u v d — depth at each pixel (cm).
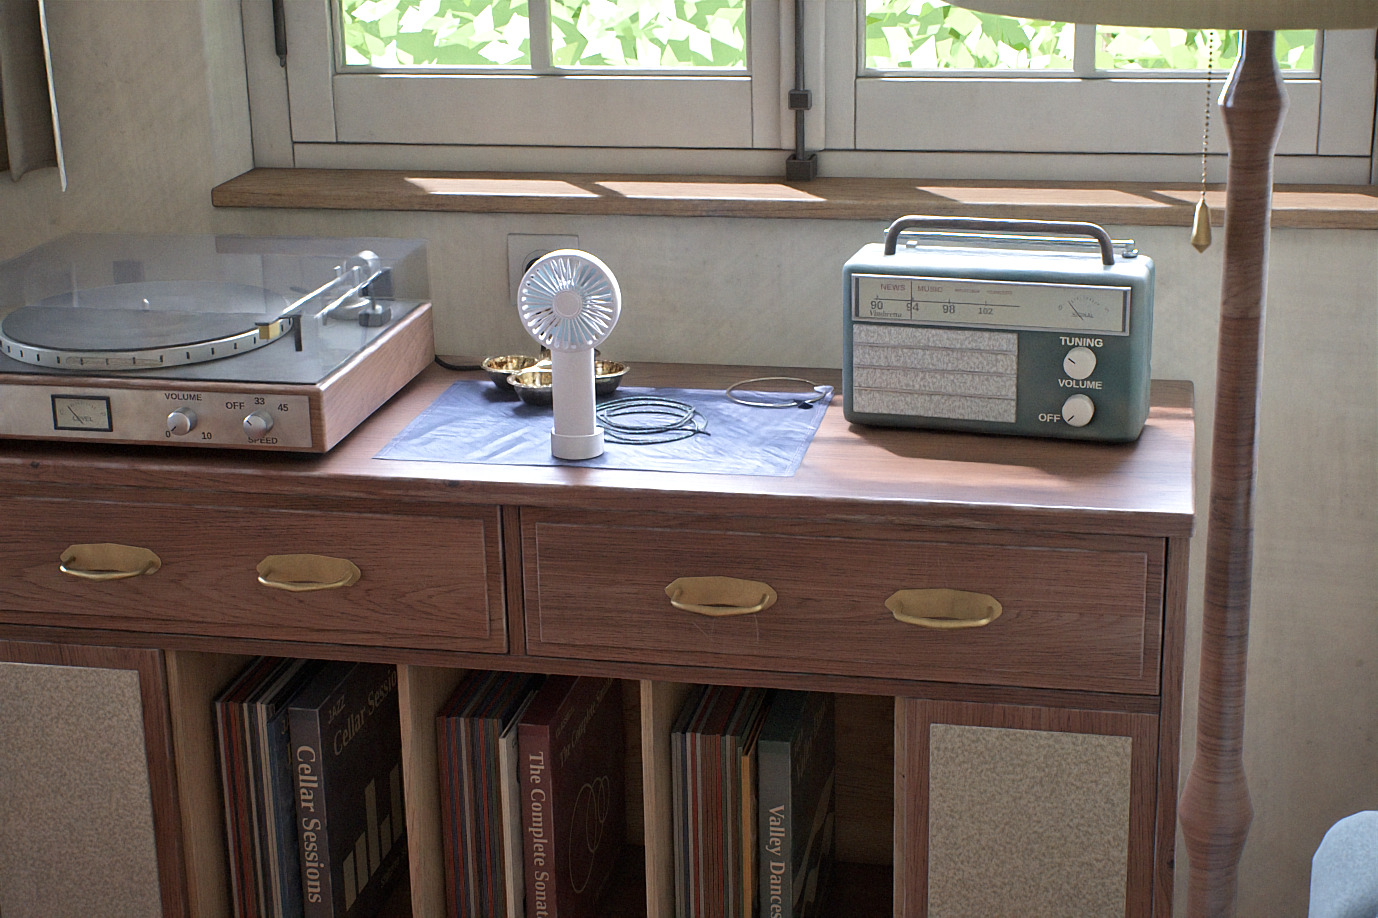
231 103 265.5
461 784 238.8
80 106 263.9
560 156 263.8
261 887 248.1
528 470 219.5
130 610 230.6
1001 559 208.9
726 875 235.3
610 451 224.1
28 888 244.3
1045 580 208.6
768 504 211.2
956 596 210.8
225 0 262.6
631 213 249.9
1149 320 222.6
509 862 235.2
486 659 224.3
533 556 219.4
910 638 213.2
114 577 225.6
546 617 220.7
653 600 217.7
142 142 263.6
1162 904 216.3
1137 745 212.3
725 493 212.0
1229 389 145.9
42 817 241.1
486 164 266.1
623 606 218.6
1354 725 253.5
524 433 230.7
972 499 208.0
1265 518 248.5
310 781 241.3
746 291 253.4
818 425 231.1
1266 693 254.6
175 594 228.9
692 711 236.8
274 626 227.9
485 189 255.0
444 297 261.4
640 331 257.5
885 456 220.9
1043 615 209.7
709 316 255.2
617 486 214.3
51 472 226.6
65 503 228.4
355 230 261.2
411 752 231.0
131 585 229.7
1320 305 240.3
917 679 214.7
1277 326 242.0
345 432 226.0
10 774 240.3
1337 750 254.8
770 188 251.4
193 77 259.8
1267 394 244.4
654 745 225.3
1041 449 221.8
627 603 218.4
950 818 218.5
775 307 253.2
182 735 236.3
